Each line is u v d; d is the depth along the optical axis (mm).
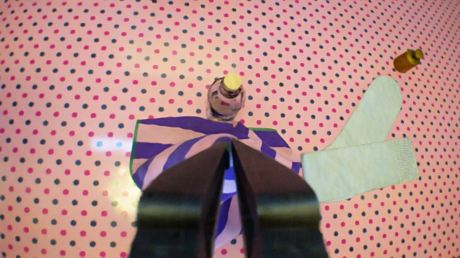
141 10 313
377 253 310
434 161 363
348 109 347
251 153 112
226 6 341
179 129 283
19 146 246
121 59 293
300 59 348
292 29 356
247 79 323
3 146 242
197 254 63
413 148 359
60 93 269
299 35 357
